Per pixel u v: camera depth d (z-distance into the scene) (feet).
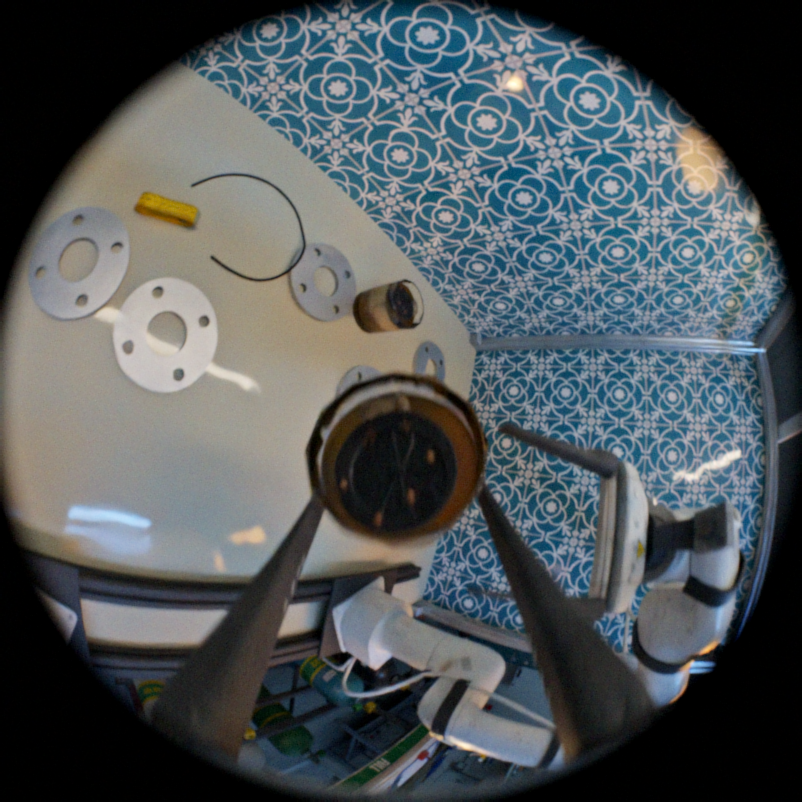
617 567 0.514
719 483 1.213
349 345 1.565
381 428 0.470
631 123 0.542
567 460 0.644
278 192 1.105
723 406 1.328
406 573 1.918
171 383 0.833
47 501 0.430
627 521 0.555
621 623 1.319
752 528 0.885
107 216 0.516
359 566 1.674
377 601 1.409
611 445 1.882
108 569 0.583
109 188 0.493
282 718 2.147
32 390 0.406
